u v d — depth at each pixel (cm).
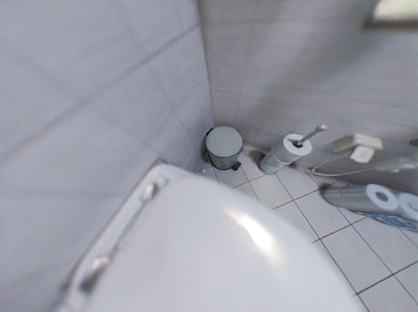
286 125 46.7
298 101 36.2
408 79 23.0
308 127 42.9
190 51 29.3
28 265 15.7
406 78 23.0
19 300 16.2
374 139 35.3
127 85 18.8
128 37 16.7
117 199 25.2
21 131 11.5
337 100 31.4
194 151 56.9
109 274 17.3
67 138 14.7
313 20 21.8
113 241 20.2
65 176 15.9
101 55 14.8
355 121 34.0
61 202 16.5
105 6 13.6
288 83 33.0
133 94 20.2
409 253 44.7
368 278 42.5
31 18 10.0
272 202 58.5
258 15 24.2
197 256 17.0
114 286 16.4
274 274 15.4
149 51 20.1
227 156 46.3
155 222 20.0
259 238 17.5
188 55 29.3
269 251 16.6
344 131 38.2
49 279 18.6
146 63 20.4
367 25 17.3
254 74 34.9
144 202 23.9
